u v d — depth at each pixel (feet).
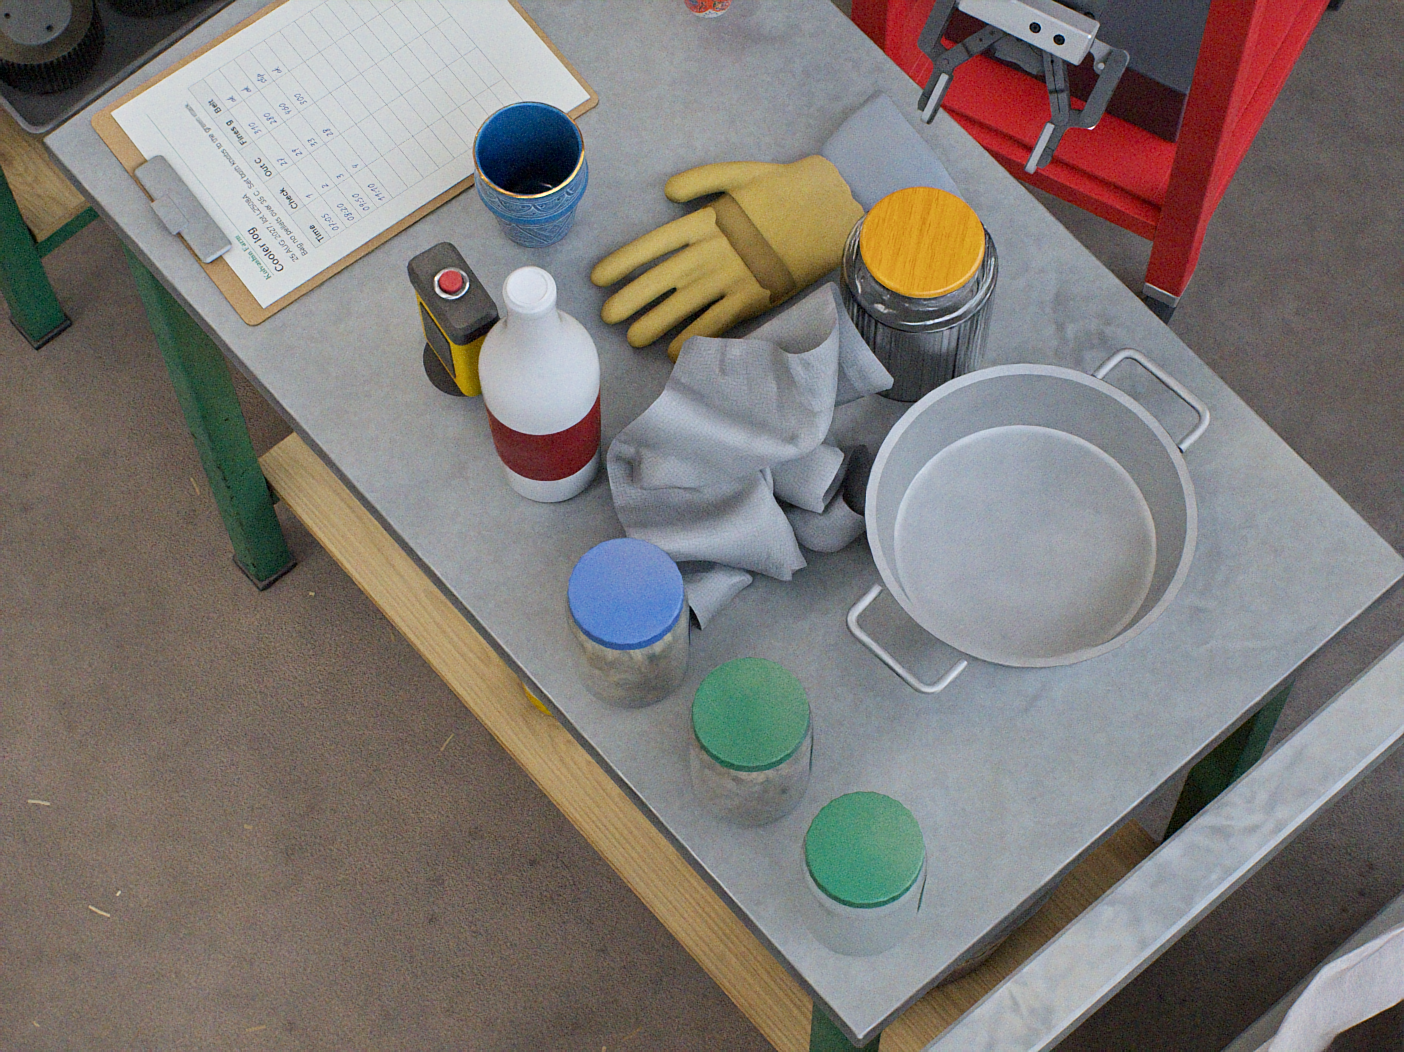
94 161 8.472
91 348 11.398
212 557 11.105
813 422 7.804
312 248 8.353
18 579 11.087
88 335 11.417
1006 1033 5.790
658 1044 10.471
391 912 10.644
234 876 10.695
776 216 8.282
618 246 8.356
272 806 10.781
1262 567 8.011
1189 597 7.985
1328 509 8.064
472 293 7.808
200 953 10.602
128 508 11.176
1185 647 7.939
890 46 10.666
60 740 10.875
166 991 10.557
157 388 11.338
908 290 7.702
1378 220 11.504
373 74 8.536
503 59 8.545
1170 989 10.508
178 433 11.275
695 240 8.268
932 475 8.103
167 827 10.760
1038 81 10.906
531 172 8.371
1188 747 7.846
